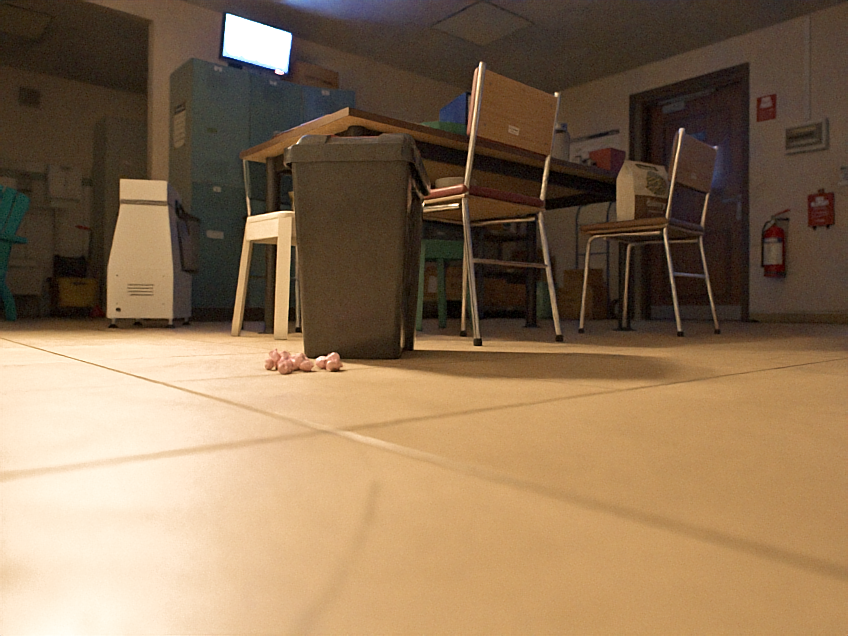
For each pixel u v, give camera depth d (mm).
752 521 331
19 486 385
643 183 2740
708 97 5708
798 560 283
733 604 238
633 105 6039
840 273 4738
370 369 1127
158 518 329
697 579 259
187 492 376
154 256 3097
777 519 334
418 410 683
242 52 4668
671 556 283
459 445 510
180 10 4751
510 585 253
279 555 282
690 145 2598
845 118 4729
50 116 6313
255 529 314
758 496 375
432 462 453
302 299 1349
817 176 4864
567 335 2581
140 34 5342
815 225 4832
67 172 6285
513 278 6987
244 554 283
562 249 6654
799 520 333
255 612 229
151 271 3080
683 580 258
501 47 5573
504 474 422
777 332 3017
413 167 1406
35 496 365
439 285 3336
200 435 543
